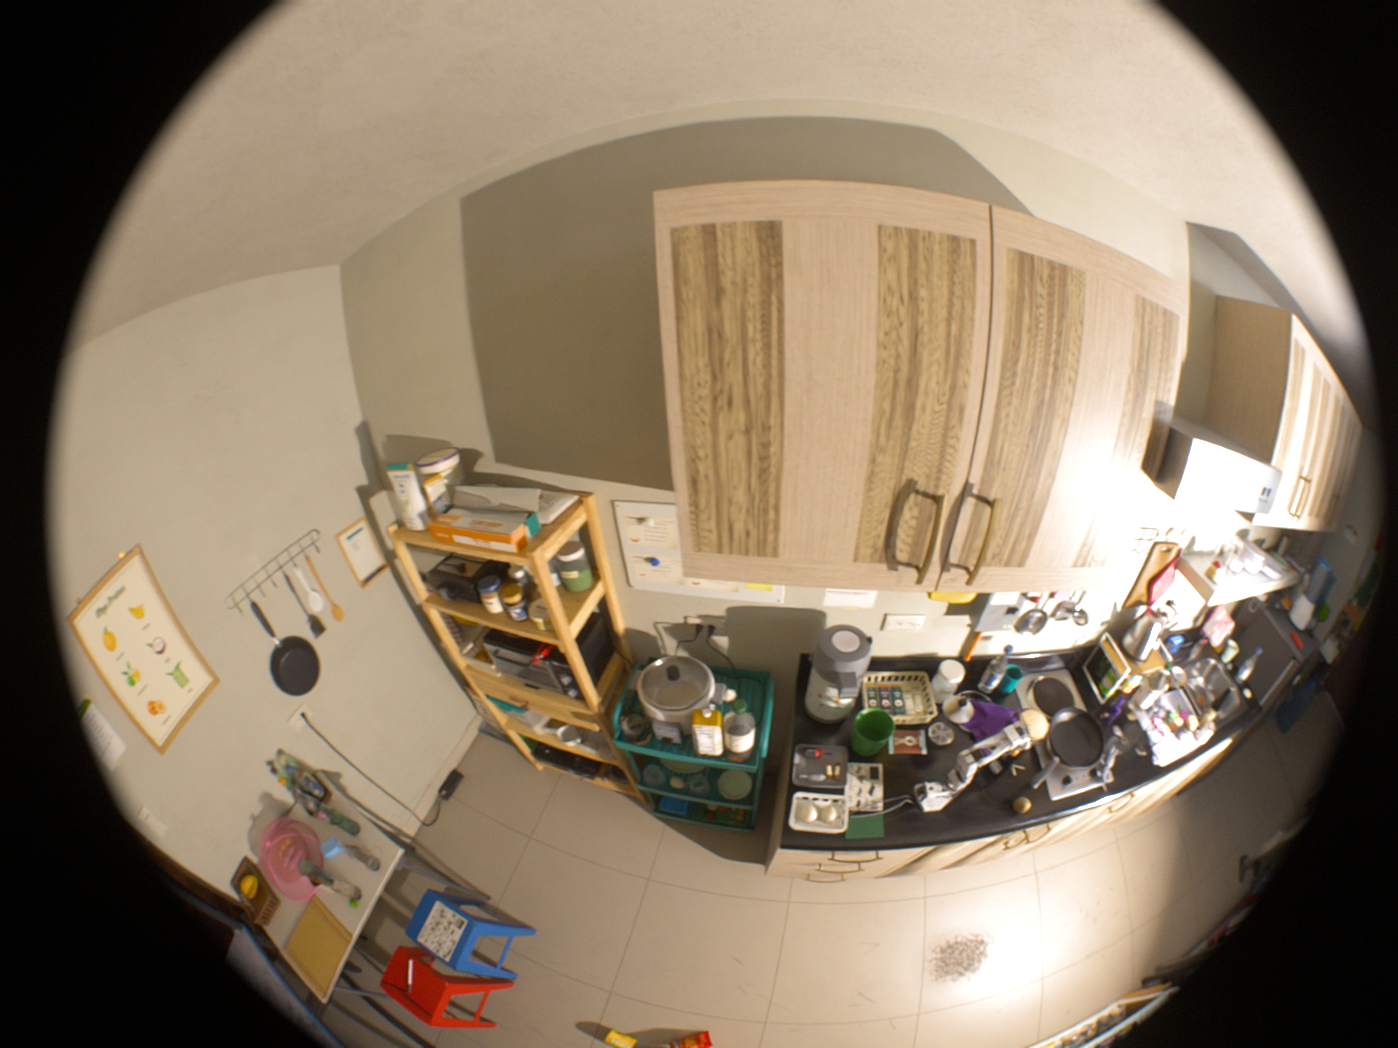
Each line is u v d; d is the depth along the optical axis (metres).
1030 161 0.410
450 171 0.567
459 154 0.505
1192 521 0.622
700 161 0.592
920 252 0.370
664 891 1.053
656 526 1.019
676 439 0.558
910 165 0.510
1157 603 0.784
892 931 0.768
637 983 0.638
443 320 0.857
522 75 0.308
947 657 1.052
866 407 0.482
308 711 0.747
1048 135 0.331
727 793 1.115
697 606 1.140
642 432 0.912
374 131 0.271
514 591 0.935
